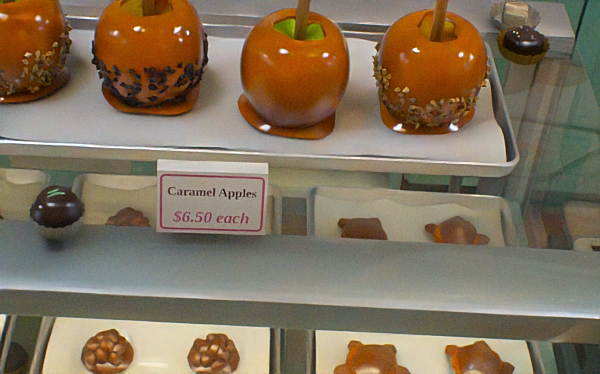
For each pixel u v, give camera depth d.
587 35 2.274
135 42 0.704
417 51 0.713
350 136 0.744
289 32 0.724
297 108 0.712
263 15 0.858
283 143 0.733
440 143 0.743
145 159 0.708
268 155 0.705
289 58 0.697
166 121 0.741
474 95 0.737
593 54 2.305
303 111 0.715
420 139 0.747
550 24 0.880
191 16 0.724
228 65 0.796
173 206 0.658
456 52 0.714
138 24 0.705
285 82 0.701
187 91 0.746
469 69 0.718
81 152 0.702
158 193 0.653
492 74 0.796
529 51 0.828
